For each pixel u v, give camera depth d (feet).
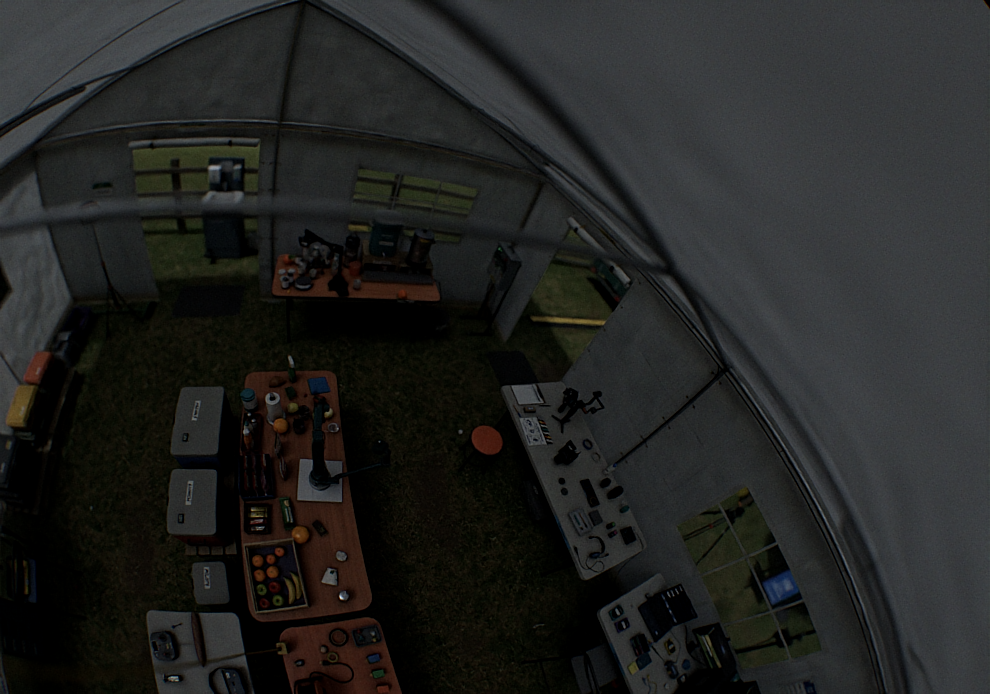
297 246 11.389
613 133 1.874
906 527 0.805
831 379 1.292
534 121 3.724
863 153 0.325
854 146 0.337
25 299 4.754
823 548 4.331
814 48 0.253
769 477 5.788
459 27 1.228
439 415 11.973
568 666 7.265
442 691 6.030
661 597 7.068
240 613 5.594
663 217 2.730
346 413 10.660
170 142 6.489
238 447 8.112
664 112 1.026
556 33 1.086
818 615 3.920
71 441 5.520
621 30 0.723
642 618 6.673
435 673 6.334
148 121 5.834
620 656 5.847
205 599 4.847
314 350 11.811
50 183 4.641
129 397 7.454
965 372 0.262
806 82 0.336
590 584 9.340
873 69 0.174
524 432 9.630
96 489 5.340
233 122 7.272
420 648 6.703
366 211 1.886
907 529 0.794
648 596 7.100
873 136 0.272
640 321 9.185
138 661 3.304
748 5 0.293
